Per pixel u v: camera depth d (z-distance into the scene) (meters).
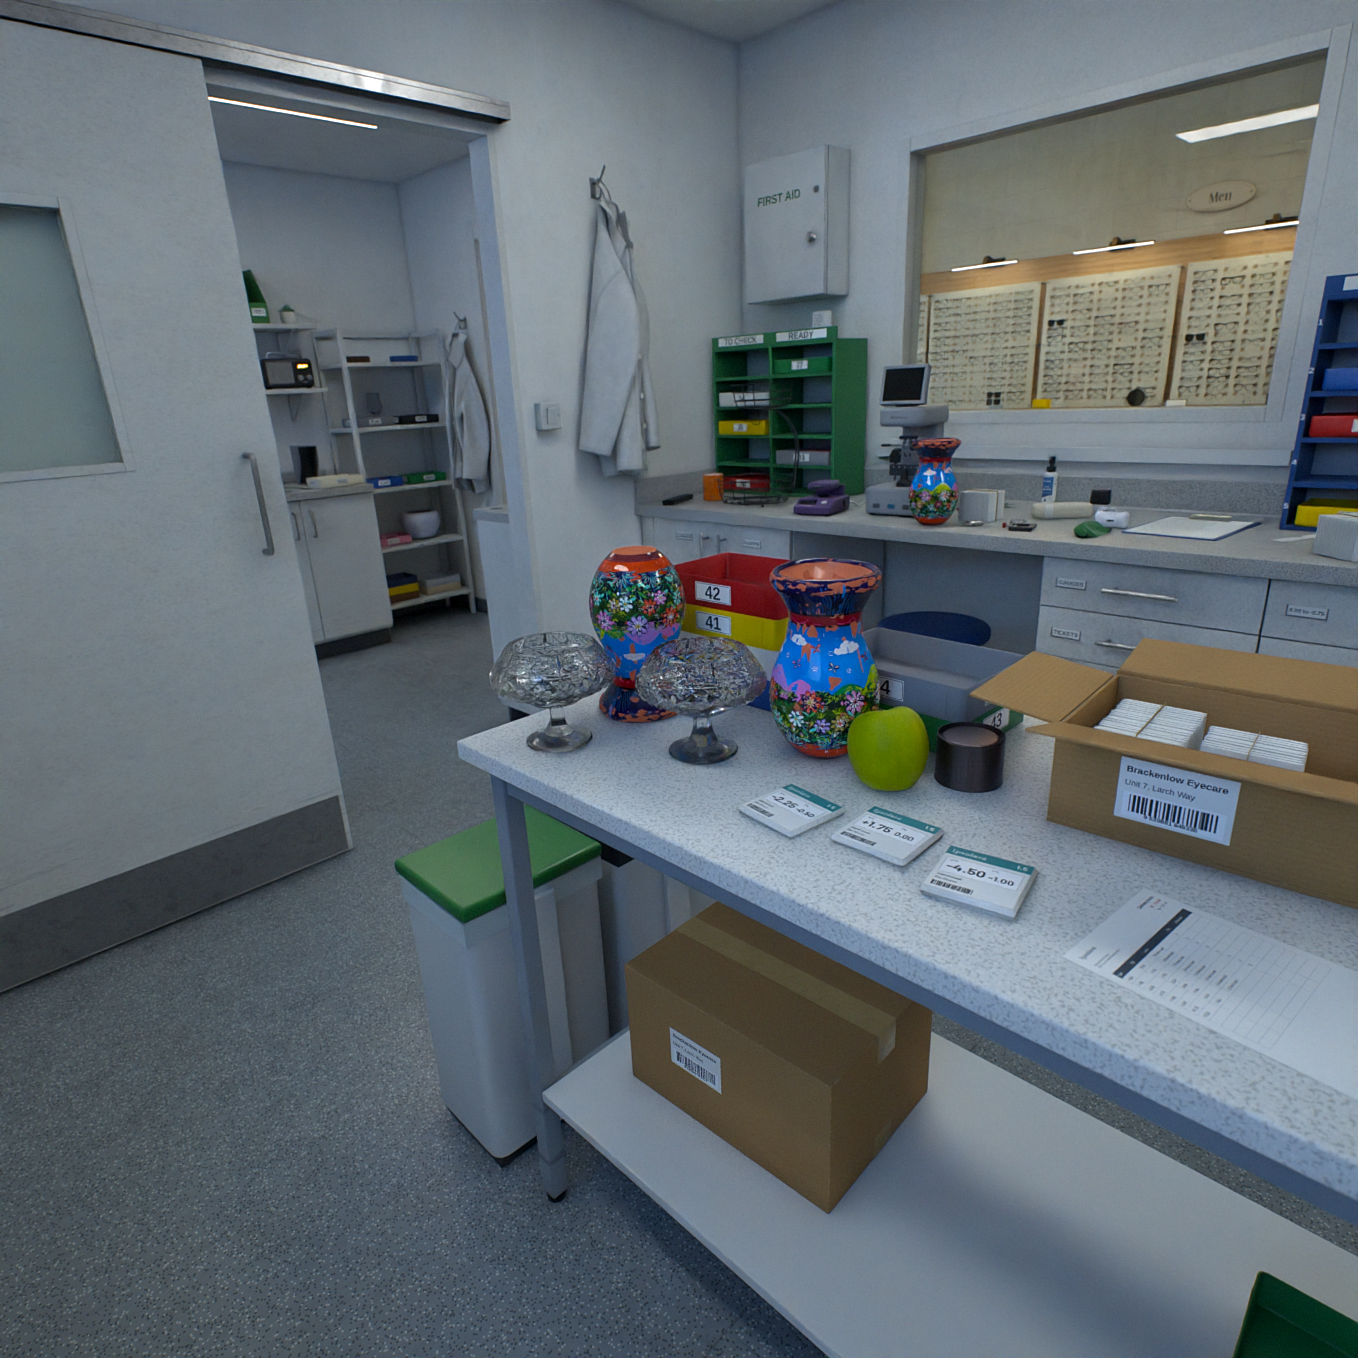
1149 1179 1.176
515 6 2.514
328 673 4.388
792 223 3.002
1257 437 2.333
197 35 1.937
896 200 2.869
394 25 2.288
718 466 3.446
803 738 1.044
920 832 0.875
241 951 2.178
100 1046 1.874
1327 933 0.708
